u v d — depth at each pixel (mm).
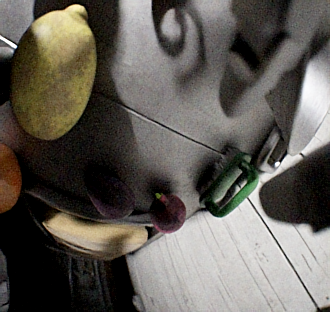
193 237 323
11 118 51
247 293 113
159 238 424
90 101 104
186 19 99
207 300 155
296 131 134
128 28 86
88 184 124
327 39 88
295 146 117
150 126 145
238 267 181
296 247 115
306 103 150
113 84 106
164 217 174
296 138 127
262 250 169
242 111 63
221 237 260
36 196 83
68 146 114
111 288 634
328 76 117
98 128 121
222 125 188
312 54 129
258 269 145
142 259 438
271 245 161
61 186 134
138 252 486
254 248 186
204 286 197
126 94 116
